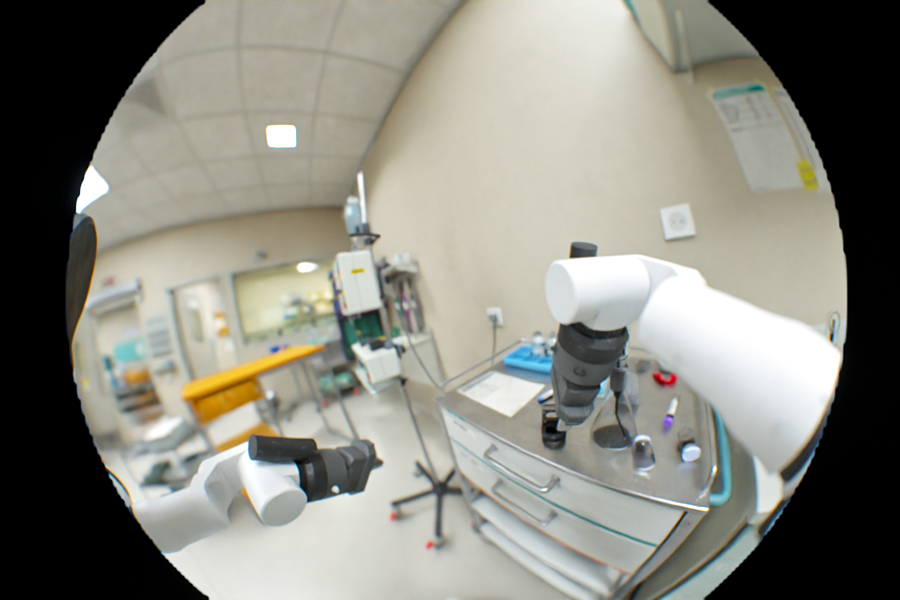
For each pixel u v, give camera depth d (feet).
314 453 0.699
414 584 1.305
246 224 6.693
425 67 3.003
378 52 2.613
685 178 0.995
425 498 2.996
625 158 1.342
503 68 1.879
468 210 3.131
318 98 3.294
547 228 2.200
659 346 0.327
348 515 2.522
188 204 3.918
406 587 1.248
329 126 4.405
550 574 1.053
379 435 5.255
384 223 6.026
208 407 1.915
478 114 2.460
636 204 1.403
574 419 0.769
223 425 5.190
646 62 0.763
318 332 8.774
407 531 2.263
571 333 0.685
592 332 0.630
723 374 0.172
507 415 1.371
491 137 2.427
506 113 2.127
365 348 2.509
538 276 2.441
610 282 0.517
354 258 2.212
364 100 3.925
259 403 5.654
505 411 1.419
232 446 2.481
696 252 1.082
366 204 7.255
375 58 2.751
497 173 2.532
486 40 1.836
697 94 0.590
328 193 8.074
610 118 1.292
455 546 1.943
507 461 1.154
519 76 1.780
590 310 0.538
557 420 1.089
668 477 0.467
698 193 0.947
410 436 5.103
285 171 5.473
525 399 1.510
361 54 2.535
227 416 5.994
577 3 0.773
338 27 1.704
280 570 0.996
